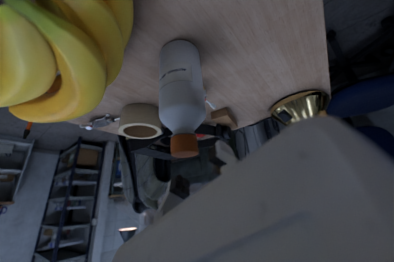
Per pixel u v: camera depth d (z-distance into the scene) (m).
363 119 1.432
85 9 0.114
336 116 1.236
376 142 1.161
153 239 0.113
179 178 0.166
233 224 0.072
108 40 0.139
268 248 0.058
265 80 0.311
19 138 2.330
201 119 0.194
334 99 1.042
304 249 0.051
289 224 0.058
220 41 0.227
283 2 0.185
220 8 0.187
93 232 2.152
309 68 0.288
